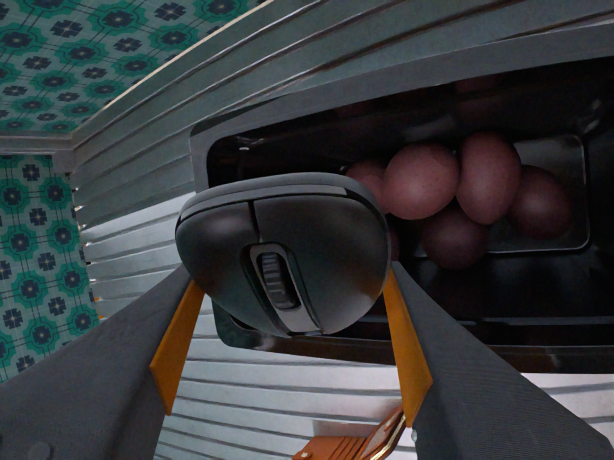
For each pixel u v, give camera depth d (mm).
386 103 212
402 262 392
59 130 683
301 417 511
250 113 242
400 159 278
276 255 82
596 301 206
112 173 651
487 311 229
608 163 246
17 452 50
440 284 299
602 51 141
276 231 75
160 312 89
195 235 79
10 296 596
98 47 447
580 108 227
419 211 284
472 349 85
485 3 326
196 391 617
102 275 715
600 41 141
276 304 87
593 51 143
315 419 498
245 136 261
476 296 259
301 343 248
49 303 660
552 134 313
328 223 76
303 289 87
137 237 636
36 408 58
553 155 317
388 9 385
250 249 81
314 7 425
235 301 93
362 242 82
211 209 76
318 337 238
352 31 398
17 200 632
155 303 92
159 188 589
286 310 96
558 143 313
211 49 499
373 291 99
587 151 296
